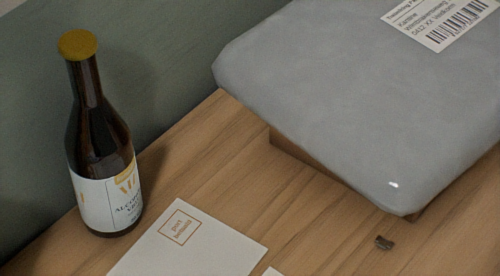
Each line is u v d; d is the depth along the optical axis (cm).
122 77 81.3
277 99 75.8
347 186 85.0
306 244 80.8
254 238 81.4
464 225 82.2
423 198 70.0
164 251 80.3
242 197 84.7
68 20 71.4
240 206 84.0
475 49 79.1
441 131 72.3
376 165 70.2
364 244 80.8
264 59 78.6
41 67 71.7
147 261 79.5
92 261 79.9
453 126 72.7
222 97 94.2
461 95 75.1
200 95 94.4
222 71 79.4
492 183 85.6
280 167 87.3
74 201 85.2
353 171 71.3
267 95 76.3
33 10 67.7
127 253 80.2
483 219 82.6
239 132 90.7
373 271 78.8
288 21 82.2
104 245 81.1
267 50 79.4
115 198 77.0
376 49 79.3
